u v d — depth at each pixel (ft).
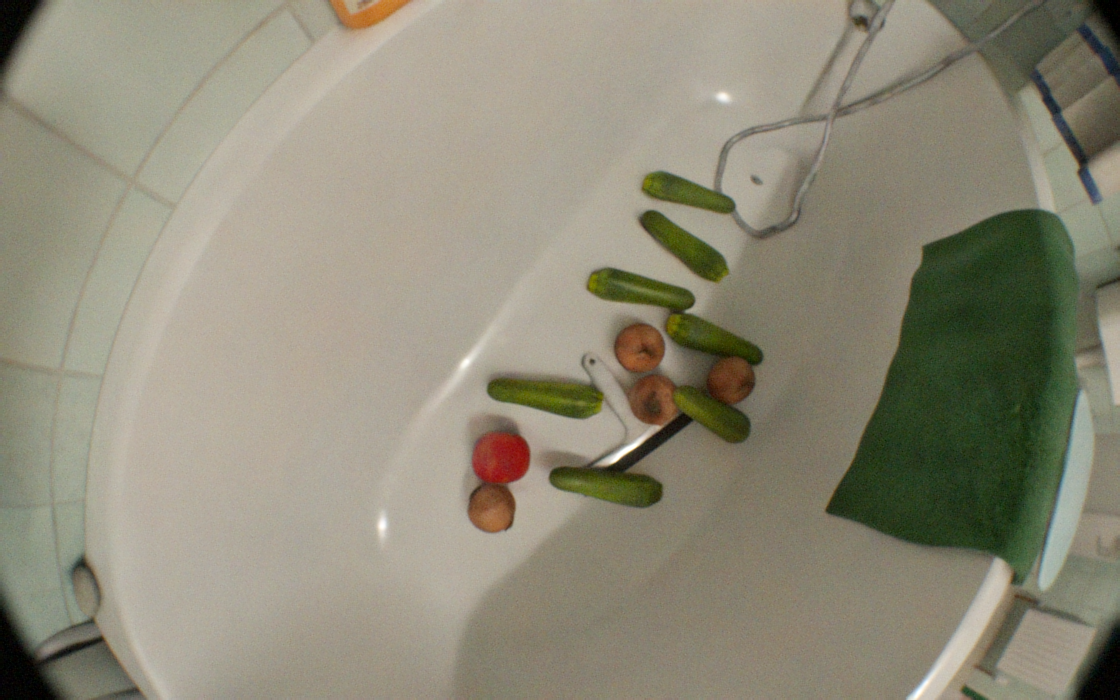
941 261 1.028
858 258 1.746
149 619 0.373
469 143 0.997
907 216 1.424
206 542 0.686
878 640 0.523
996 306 0.670
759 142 2.046
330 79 0.509
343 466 1.382
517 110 1.073
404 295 1.208
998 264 0.685
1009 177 0.695
